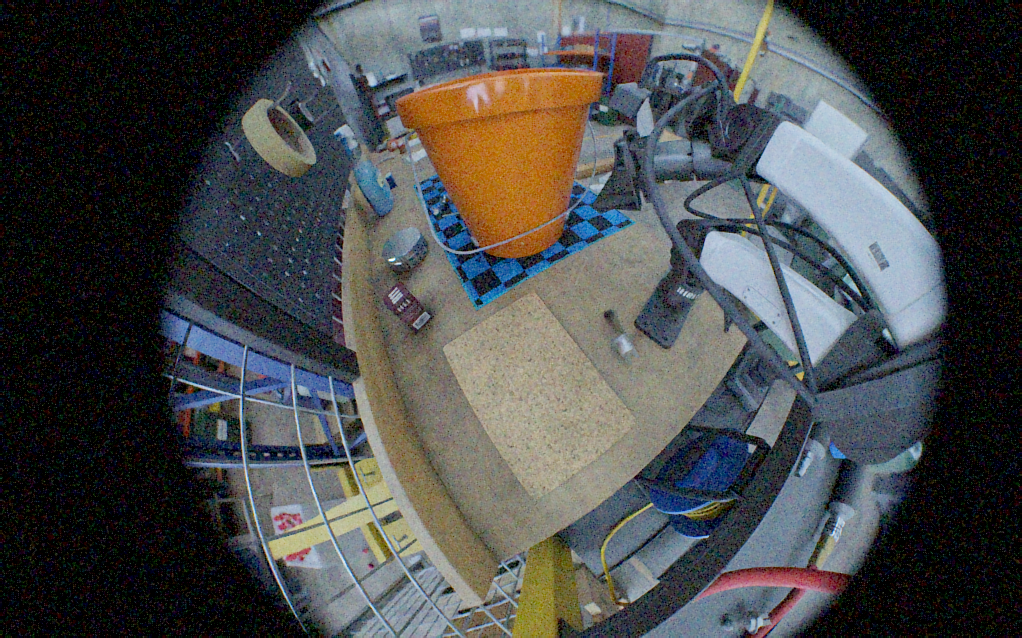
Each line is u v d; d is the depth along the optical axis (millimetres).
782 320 126
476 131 147
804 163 68
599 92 154
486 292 337
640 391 273
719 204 2023
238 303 59
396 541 571
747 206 2116
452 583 108
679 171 195
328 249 219
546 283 345
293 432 885
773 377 397
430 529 138
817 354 90
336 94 643
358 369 197
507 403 264
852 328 59
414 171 183
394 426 206
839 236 62
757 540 99
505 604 500
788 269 125
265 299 88
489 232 299
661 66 3659
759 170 107
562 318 318
